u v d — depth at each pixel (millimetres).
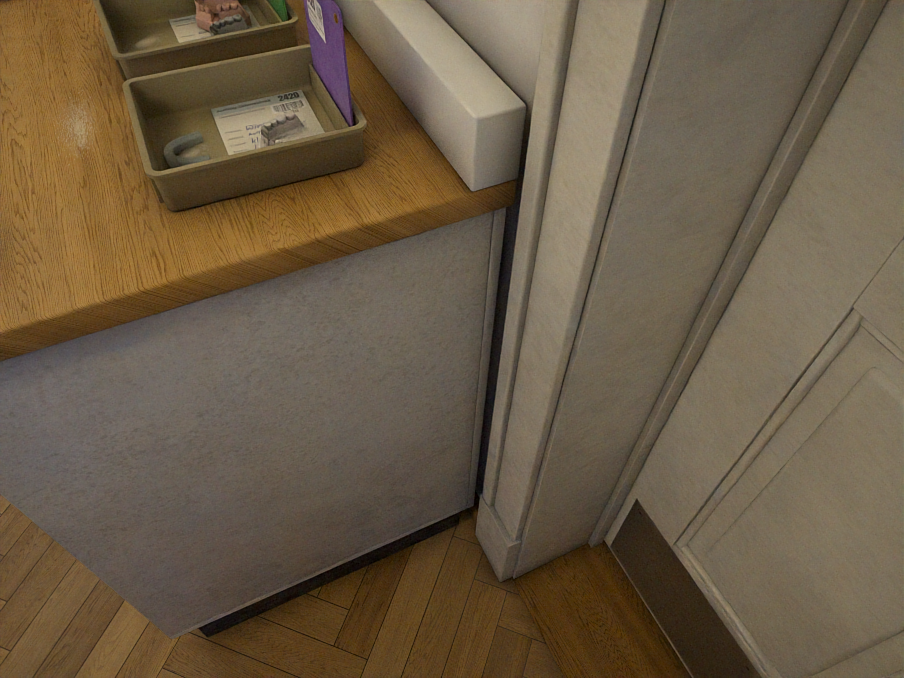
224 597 1123
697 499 994
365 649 1236
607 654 1235
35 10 884
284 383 772
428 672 1213
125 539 863
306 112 741
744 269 738
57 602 1277
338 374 806
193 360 679
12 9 885
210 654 1225
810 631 861
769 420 797
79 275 584
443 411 987
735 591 992
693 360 866
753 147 596
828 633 830
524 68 637
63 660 1213
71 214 634
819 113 580
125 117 735
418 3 737
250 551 1042
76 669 1204
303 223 633
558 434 882
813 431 752
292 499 980
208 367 697
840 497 736
